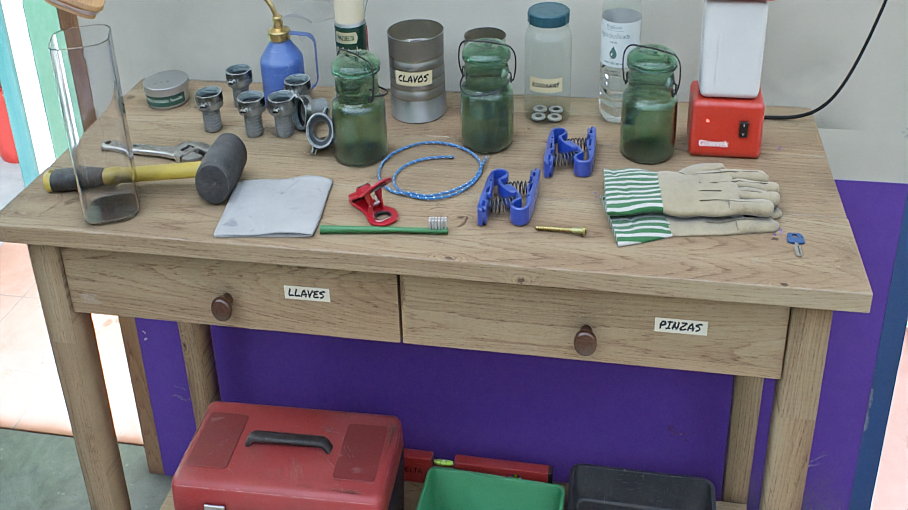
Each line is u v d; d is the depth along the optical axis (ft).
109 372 8.425
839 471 6.137
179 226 4.370
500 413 6.486
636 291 3.927
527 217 4.230
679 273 3.892
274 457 5.509
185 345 6.315
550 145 4.722
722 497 6.043
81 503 7.161
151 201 4.575
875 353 5.745
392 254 4.101
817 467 6.158
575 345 4.139
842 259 3.925
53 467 7.486
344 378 6.630
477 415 6.532
